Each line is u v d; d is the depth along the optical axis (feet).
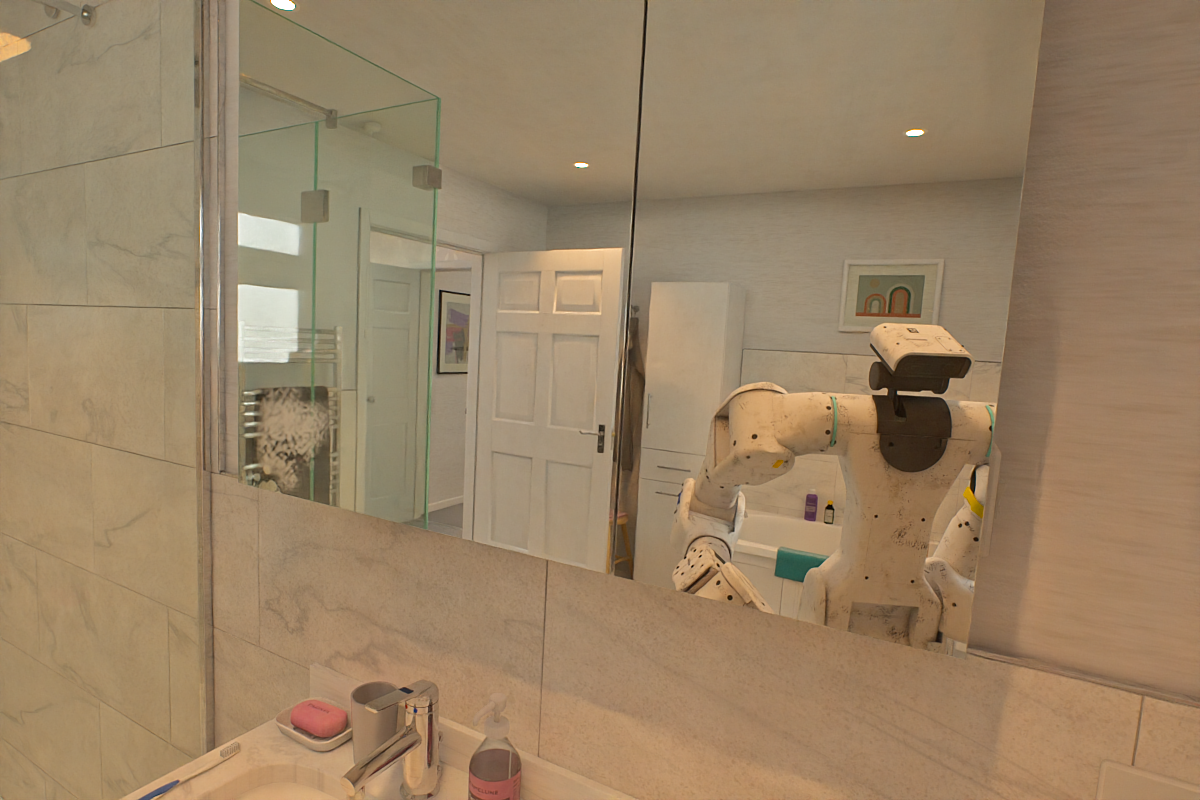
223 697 4.036
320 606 3.505
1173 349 1.736
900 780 2.119
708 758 2.449
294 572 3.595
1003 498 1.953
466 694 3.028
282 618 3.679
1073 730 1.877
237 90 3.616
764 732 2.335
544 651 2.790
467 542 2.960
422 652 3.150
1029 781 1.940
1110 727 1.833
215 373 3.839
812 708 2.245
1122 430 1.801
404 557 3.164
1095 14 1.767
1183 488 1.745
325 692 3.461
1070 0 1.791
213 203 3.739
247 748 3.083
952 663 2.021
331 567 3.437
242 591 3.853
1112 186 1.775
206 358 3.828
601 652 2.650
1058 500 1.885
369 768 2.541
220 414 3.844
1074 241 1.825
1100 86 1.772
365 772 2.523
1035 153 1.855
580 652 2.700
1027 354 1.898
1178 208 1.711
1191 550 1.746
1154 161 1.728
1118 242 1.777
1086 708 1.858
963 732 2.018
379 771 2.576
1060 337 1.856
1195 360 1.715
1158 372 1.754
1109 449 1.818
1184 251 1.711
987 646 2.000
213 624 4.032
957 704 2.022
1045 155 1.843
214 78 3.659
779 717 2.304
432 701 2.780
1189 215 1.701
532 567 2.790
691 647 2.453
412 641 3.178
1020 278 1.893
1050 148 1.837
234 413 3.826
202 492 3.889
